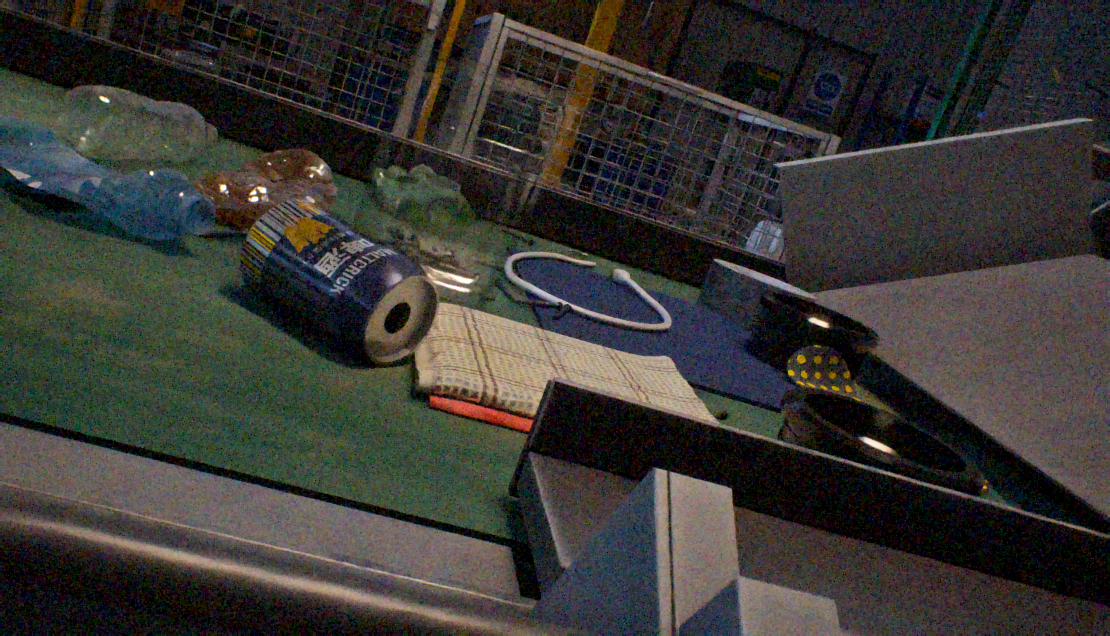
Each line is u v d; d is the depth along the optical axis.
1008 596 0.423
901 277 1.111
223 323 0.504
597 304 0.856
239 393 0.427
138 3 6.159
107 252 0.551
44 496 0.282
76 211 0.608
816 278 1.115
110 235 0.584
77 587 0.154
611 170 5.977
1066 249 1.096
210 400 0.410
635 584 0.221
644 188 6.034
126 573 0.154
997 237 1.094
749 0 6.626
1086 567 0.449
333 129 1.068
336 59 5.880
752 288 1.000
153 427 0.370
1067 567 0.448
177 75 1.033
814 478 0.418
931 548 0.436
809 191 1.083
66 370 0.391
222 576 0.158
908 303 1.034
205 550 0.161
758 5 6.653
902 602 0.376
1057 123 1.061
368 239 0.537
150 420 0.374
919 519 0.430
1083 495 0.633
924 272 1.109
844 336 0.822
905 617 0.364
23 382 0.369
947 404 0.790
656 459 0.406
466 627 0.167
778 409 0.717
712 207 7.018
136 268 0.542
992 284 1.050
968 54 3.283
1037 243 1.095
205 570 0.158
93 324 0.445
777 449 0.412
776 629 0.181
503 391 0.502
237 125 1.055
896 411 0.867
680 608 0.207
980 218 1.088
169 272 0.554
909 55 6.873
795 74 6.658
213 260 0.606
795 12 6.697
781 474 0.415
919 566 0.421
